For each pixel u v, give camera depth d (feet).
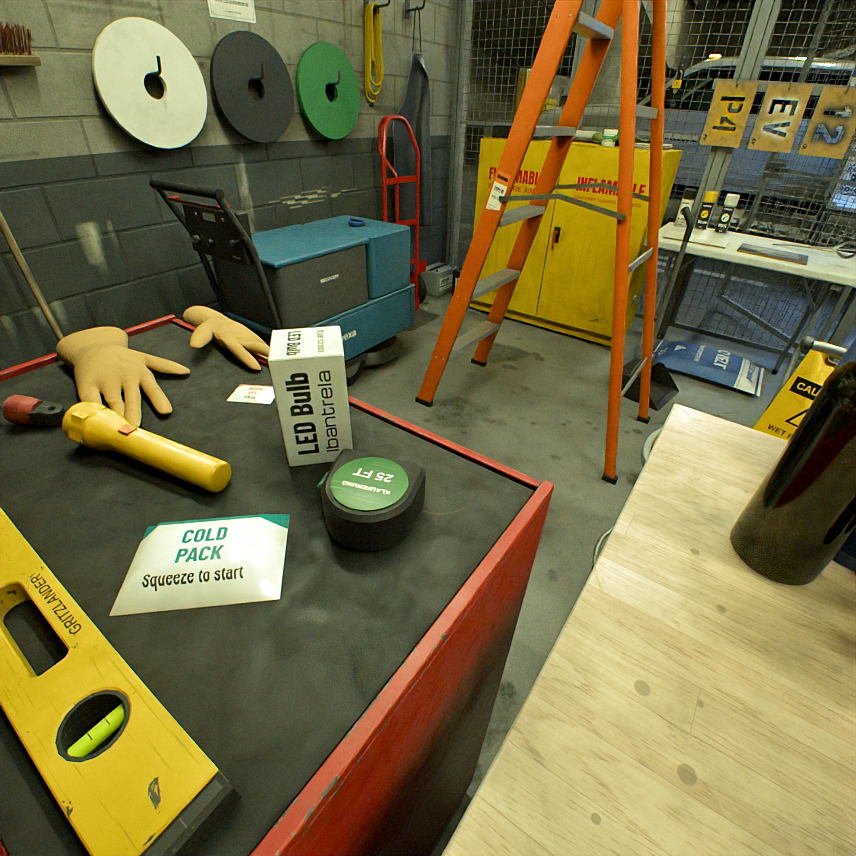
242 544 1.121
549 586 4.677
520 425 7.052
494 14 37.738
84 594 1.051
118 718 0.793
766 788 0.877
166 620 1.008
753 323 10.972
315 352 1.271
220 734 0.825
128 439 1.380
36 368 1.947
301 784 0.766
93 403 1.469
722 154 7.909
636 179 7.575
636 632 1.163
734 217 23.783
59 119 4.896
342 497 1.149
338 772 0.762
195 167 6.331
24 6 4.280
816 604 1.234
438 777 1.708
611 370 5.367
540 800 0.864
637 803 0.860
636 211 7.811
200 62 5.846
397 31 8.265
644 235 8.019
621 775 0.900
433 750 1.394
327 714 0.862
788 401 5.462
